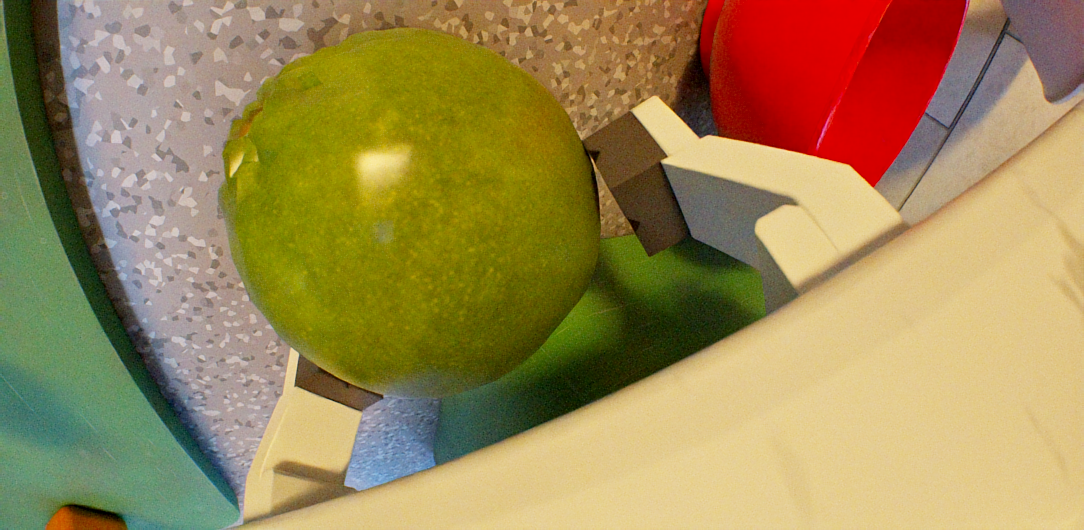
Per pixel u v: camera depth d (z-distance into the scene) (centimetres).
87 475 7.2
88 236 5.3
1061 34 6.2
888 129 12.6
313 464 7.3
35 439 5.3
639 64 10.9
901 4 9.5
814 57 6.3
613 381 10.4
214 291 8.2
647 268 14.9
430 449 21.5
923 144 17.9
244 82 5.9
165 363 8.4
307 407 7.4
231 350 9.7
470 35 7.9
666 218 6.1
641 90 11.7
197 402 9.9
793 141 7.5
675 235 6.4
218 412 10.7
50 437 5.7
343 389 7.7
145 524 10.2
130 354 7.0
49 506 6.4
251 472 6.4
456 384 5.9
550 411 10.6
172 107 5.2
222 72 5.5
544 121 5.1
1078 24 5.2
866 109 13.0
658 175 5.4
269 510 5.6
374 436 17.3
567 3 8.5
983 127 14.6
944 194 17.4
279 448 6.7
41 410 5.2
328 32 6.2
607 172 5.6
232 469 13.0
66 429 6.0
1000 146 14.0
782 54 6.9
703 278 15.5
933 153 17.5
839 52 5.8
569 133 5.7
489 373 6.0
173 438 8.9
